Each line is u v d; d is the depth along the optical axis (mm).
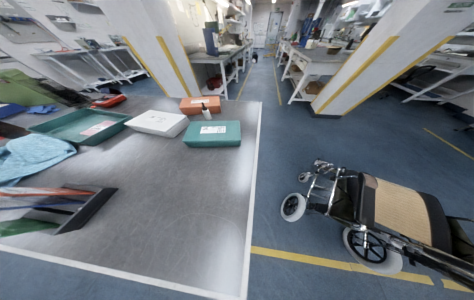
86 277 644
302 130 1589
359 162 1199
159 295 599
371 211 361
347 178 583
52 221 183
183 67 1446
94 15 2469
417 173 1104
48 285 624
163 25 1067
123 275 164
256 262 683
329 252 712
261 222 826
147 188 251
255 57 4911
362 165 1172
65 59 2205
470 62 1496
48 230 175
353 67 1188
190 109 441
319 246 732
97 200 216
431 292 602
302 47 2410
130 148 338
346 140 1440
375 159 1226
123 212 218
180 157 313
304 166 1166
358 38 3654
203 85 2398
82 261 172
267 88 2762
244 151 328
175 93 1699
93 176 273
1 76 431
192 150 331
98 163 300
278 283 626
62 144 328
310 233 780
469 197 944
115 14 939
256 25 7683
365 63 1055
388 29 911
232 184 257
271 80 3210
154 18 973
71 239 190
